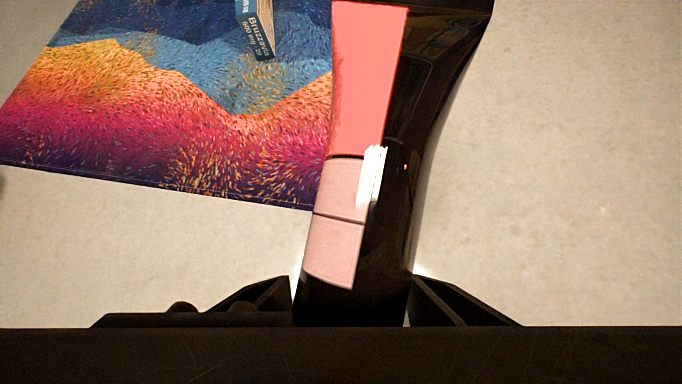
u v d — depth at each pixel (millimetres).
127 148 267
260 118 260
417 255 198
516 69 246
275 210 225
